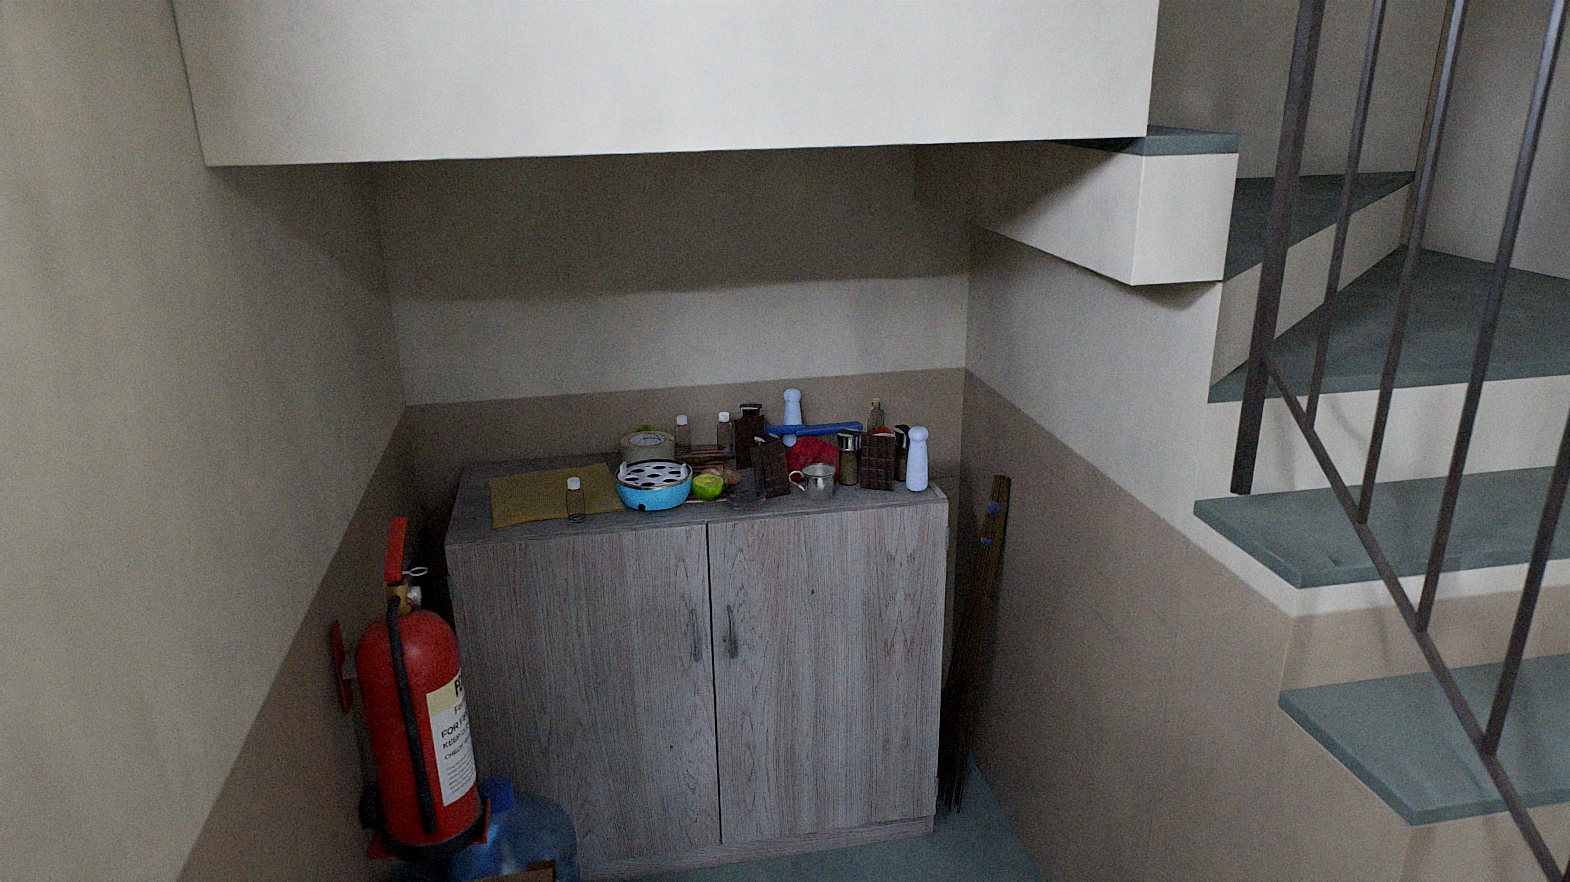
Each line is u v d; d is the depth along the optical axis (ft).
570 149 4.125
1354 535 4.812
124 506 3.036
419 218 7.201
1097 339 6.096
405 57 3.907
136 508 3.112
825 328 8.010
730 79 4.146
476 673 6.795
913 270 7.981
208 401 3.758
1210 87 7.920
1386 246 8.116
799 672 7.248
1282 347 5.688
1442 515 3.825
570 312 7.611
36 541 2.554
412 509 7.536
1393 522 4.938
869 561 7.049
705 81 4.131
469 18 3.902
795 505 6.972
